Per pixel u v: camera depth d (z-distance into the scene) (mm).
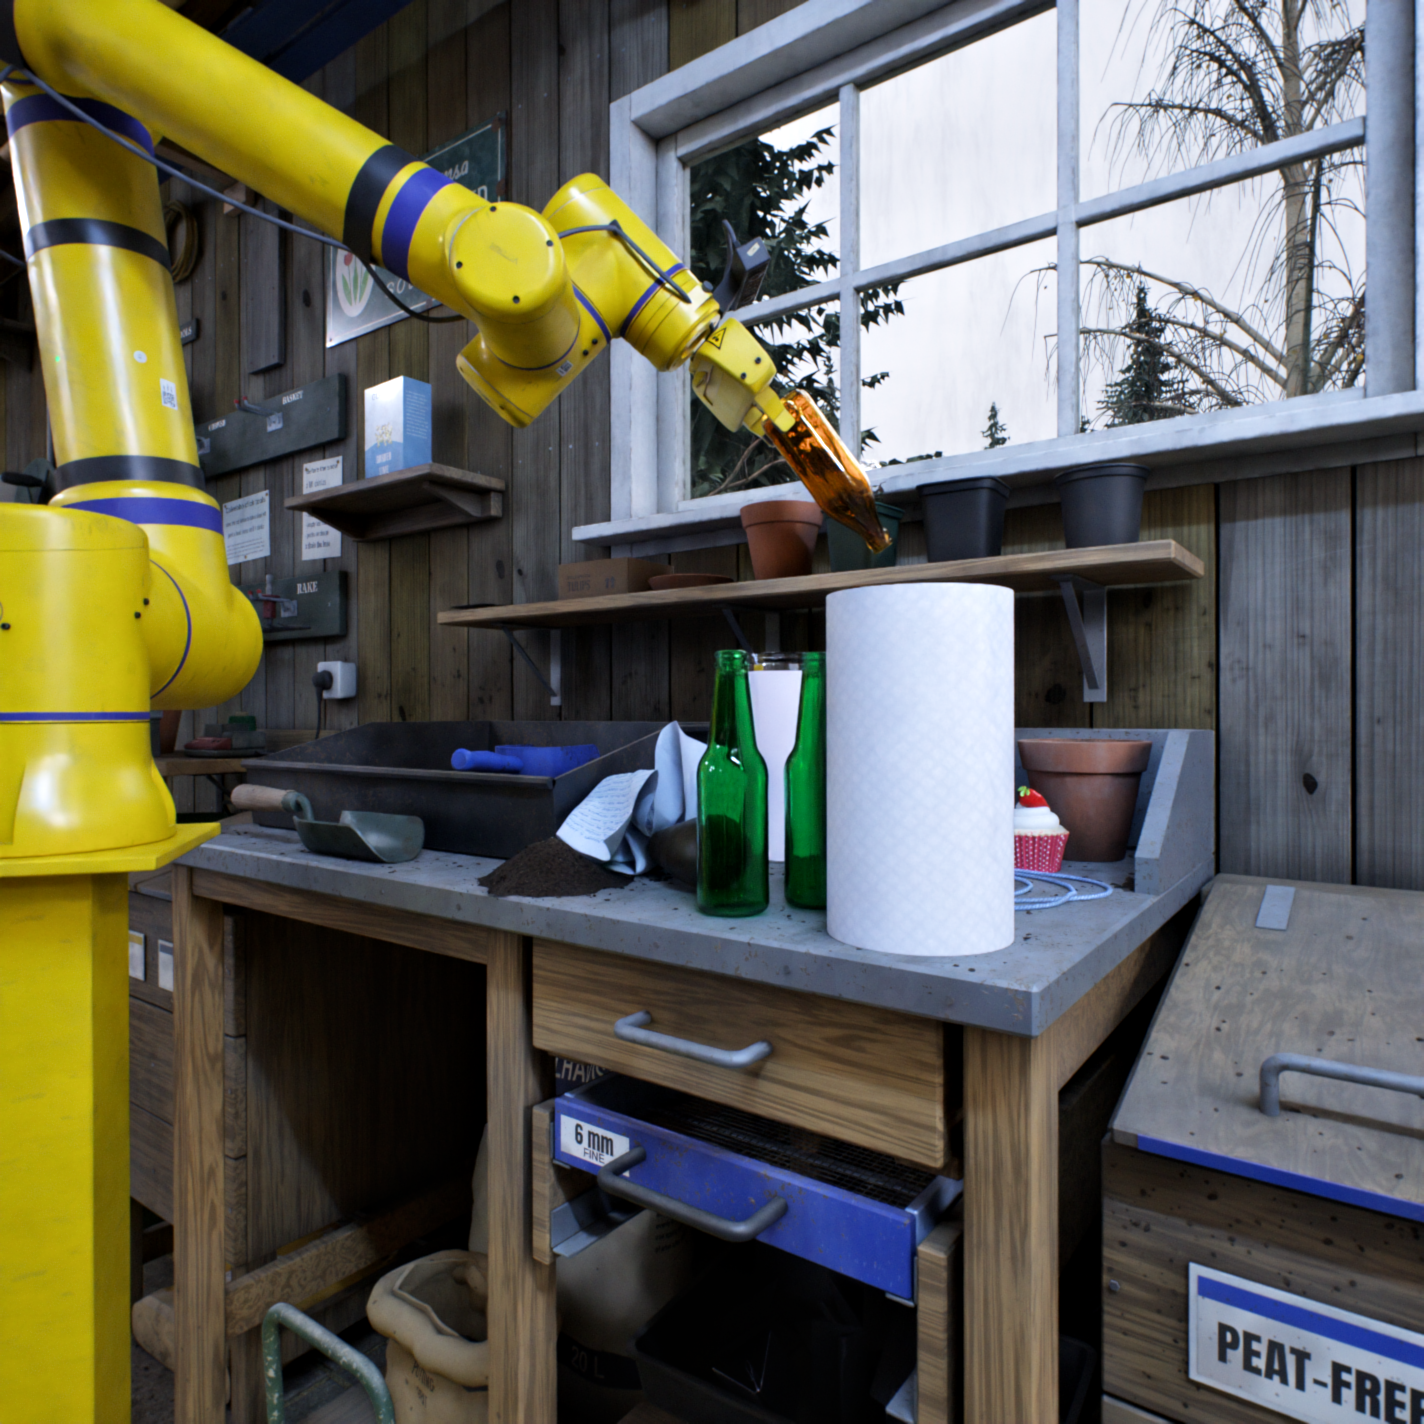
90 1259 794
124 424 943
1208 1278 566
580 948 764
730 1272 1052
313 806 1150
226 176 2165
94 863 736
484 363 961
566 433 1589
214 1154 1189
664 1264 1200
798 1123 642
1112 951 648
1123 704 1066
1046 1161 562
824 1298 1040
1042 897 762
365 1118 1428
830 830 633
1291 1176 522
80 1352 792
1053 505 1112
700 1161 697
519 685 1662
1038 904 717
